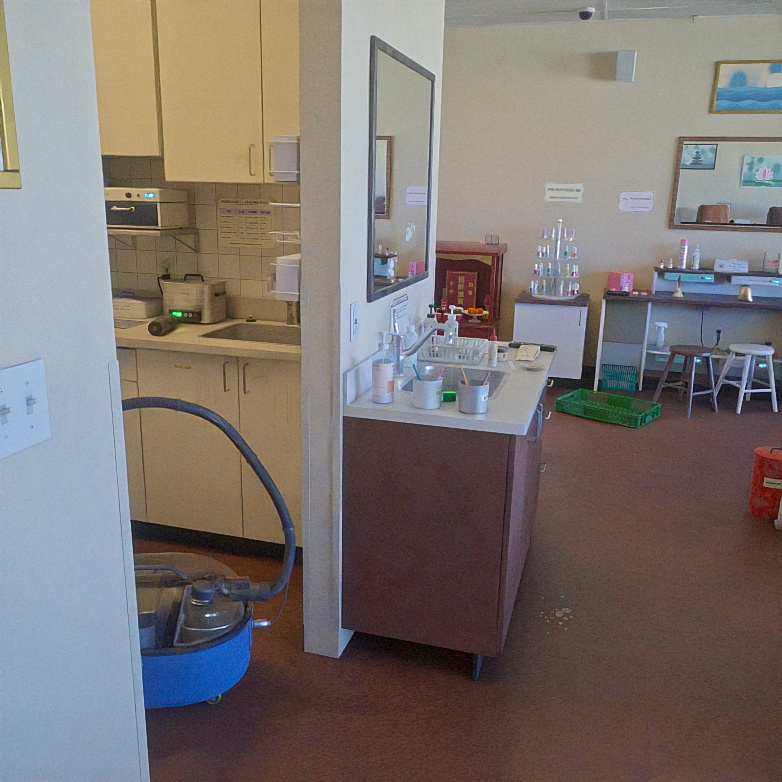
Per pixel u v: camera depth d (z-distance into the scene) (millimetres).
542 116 5868
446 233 6307
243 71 2848
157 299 3439
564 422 5040
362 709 2218
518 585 2719
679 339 5989
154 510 3154
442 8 2961
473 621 2304
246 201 3303
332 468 2287
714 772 2007
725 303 5367
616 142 5764
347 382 2227
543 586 2935
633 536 3382
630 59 5459
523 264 6190
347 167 2100
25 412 997
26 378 993
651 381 5902
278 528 3000
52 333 1038
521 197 6064
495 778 1969
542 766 2014
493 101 5943
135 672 1314
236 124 2908
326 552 2370
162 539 3251
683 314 5934
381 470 2266
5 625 1005
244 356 2823
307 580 2414
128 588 1269
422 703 2250
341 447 2276
